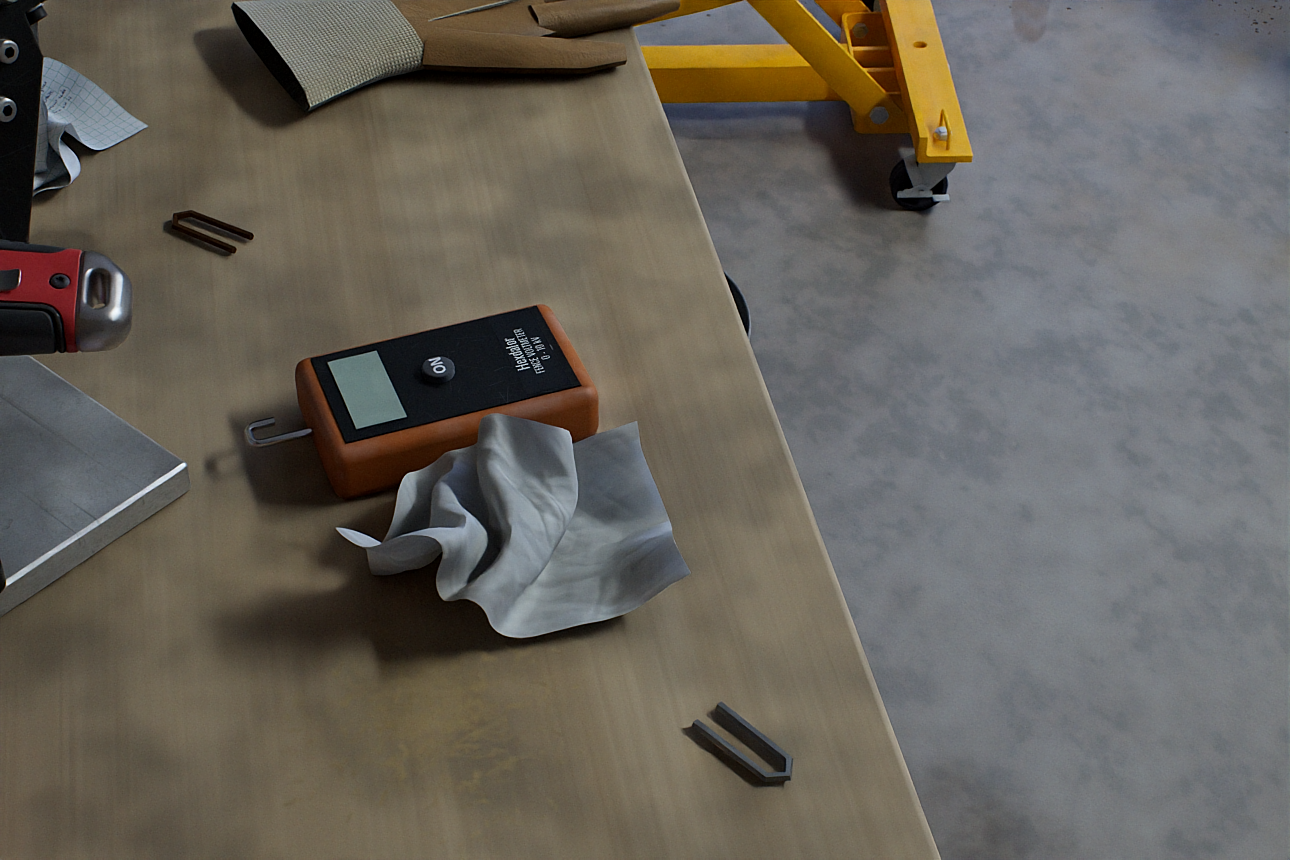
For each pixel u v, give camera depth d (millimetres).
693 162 2652
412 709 820
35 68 555
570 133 1111
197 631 848
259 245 1035
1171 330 2422
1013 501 2209
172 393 954
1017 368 2368
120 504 876
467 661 838
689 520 899
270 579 869
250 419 942
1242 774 1947
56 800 784
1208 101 2774
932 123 2546
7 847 768
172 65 1153
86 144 1087
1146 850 1882
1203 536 2176
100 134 1101
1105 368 2370
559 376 919
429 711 819
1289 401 2334
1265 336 2417
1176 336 2414
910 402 2322
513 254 1033
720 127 2711
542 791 791
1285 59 2852
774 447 934
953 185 2625
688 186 1078
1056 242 2542
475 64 1135
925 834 780
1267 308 2455
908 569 2134
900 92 2613
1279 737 1980
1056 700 2009
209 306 1000
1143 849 1883
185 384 958
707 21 2900
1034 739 1974
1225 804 1921
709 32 2879
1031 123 2729
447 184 1076
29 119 558
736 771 800
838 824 782
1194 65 2838
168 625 850
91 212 1053
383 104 1128
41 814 780
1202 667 2043
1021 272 2497
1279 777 1945
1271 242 2549
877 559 2144
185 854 767
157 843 771
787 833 779
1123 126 2727
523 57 1135
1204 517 2196
